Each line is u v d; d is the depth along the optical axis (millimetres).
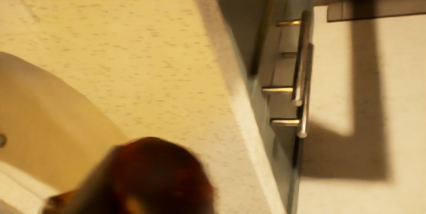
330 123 792
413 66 842
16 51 232
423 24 931
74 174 618
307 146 767
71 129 602
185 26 185
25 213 538
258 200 329
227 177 307
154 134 276
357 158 716
